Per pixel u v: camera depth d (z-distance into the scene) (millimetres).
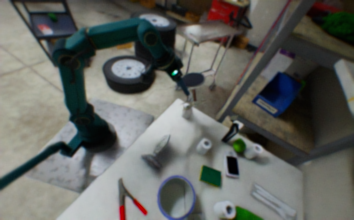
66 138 606
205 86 2271
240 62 3032
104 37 303
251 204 500
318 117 737
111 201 430
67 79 330
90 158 574
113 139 609
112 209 418
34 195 1048
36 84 1674
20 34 2208
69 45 292
